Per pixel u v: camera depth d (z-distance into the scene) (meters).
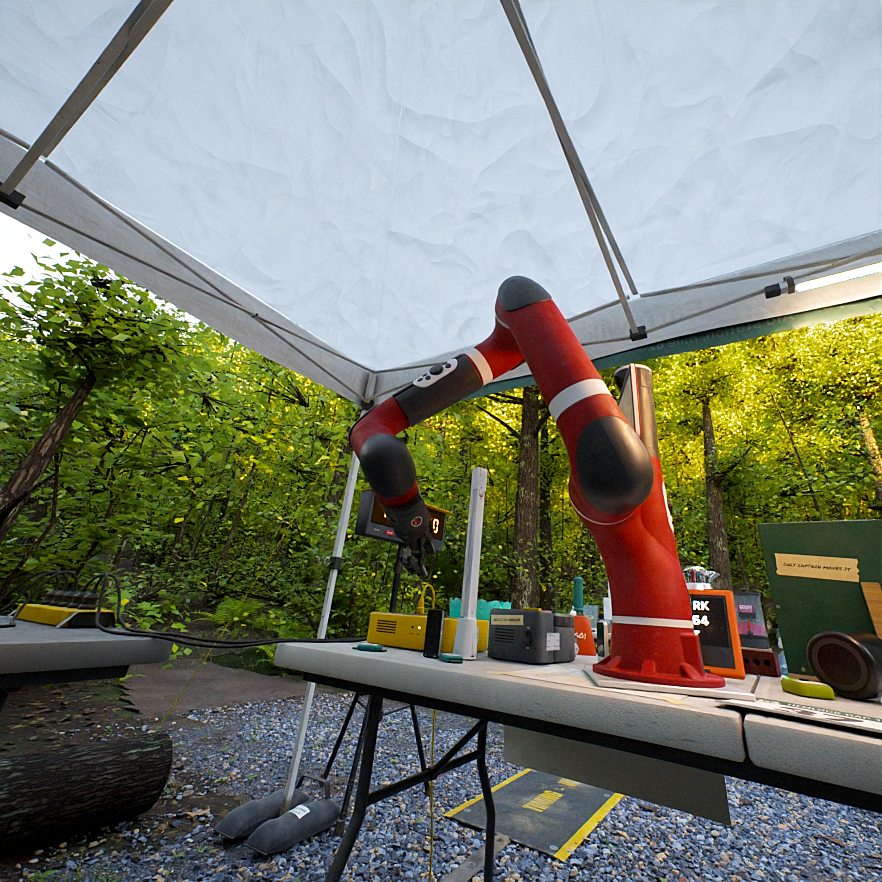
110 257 1.550
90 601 1.048
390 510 0.840
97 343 2.992
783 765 0.484
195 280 1.786
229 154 1.544
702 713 0.536
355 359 2.469
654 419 0.912
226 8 1.296
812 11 1.191
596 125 1.464
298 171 1.660
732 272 1.689
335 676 0.842
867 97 1.256
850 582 0.946
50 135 1.174
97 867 1.362
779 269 1.504
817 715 0.558
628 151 1.482
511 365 0.996
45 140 1.182
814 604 0.974
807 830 2.075
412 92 1.615
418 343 2.340
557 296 1.927
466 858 1.608
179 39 1.306
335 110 1.571
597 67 1.374
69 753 1.607
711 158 1.433
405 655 0.892
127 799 1.662
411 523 0.834
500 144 1.597
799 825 2.126
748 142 1.383
